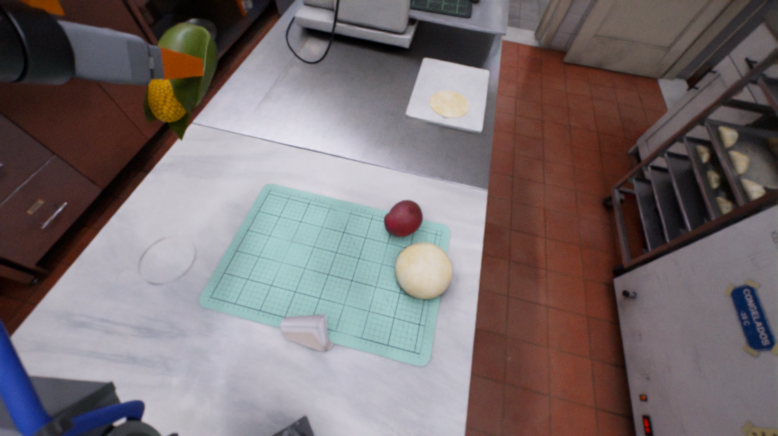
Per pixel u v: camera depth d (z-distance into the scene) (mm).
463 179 752
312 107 849
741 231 995
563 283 1566
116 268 587
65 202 1405
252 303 567
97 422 119
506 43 2686
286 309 565
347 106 860
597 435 1238
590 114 2264
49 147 1296
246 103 841
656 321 1228
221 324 547
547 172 1945
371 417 490
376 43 1028
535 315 1472
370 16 940
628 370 1306
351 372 521
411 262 562
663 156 1447
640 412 1201
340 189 714
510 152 2014
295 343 539
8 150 1172
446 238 662
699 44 2307
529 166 1962
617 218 1632
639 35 2311
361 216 677
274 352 529
